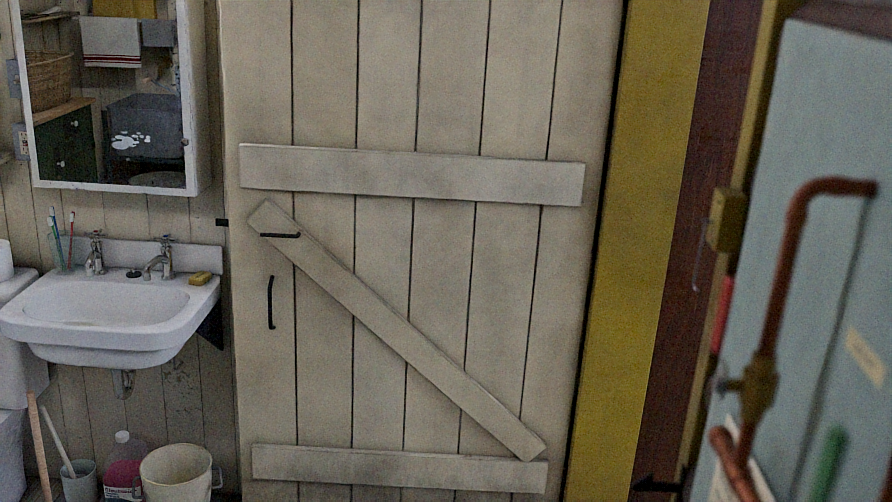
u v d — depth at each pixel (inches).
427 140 82.31
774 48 39.17
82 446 104.19
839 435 18.89
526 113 81.16
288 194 84.62
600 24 77.88
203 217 91.74
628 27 76.34
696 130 83.39
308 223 85.76
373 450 95.79
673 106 78.74
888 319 24.97
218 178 89.96
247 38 78.84
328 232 86.09
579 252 86.50
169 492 90.87
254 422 94.90
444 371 91.11
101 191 91.21
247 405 94.06
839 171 29.05
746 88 81.57
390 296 88.70
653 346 88.31
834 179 26.23
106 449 104.15
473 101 80.80
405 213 85.19
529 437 94.15
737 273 39.38
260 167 82.70
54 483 105.43
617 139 80.21
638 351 88.56
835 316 28.63
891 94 25.63
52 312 88.84
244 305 89.37
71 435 103.65
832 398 28.39
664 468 98.54
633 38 76.61
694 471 47.73
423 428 94.83
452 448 95.79
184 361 98.72
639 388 90.22
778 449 32.83
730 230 41.14
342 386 92.92
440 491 98.09
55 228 90.75
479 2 77.31
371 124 81.79
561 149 82.44
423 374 91.29
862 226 27.07
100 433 103.28
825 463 19.42
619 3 77.14
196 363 98.73
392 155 82.05
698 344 92.23
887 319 25.03
